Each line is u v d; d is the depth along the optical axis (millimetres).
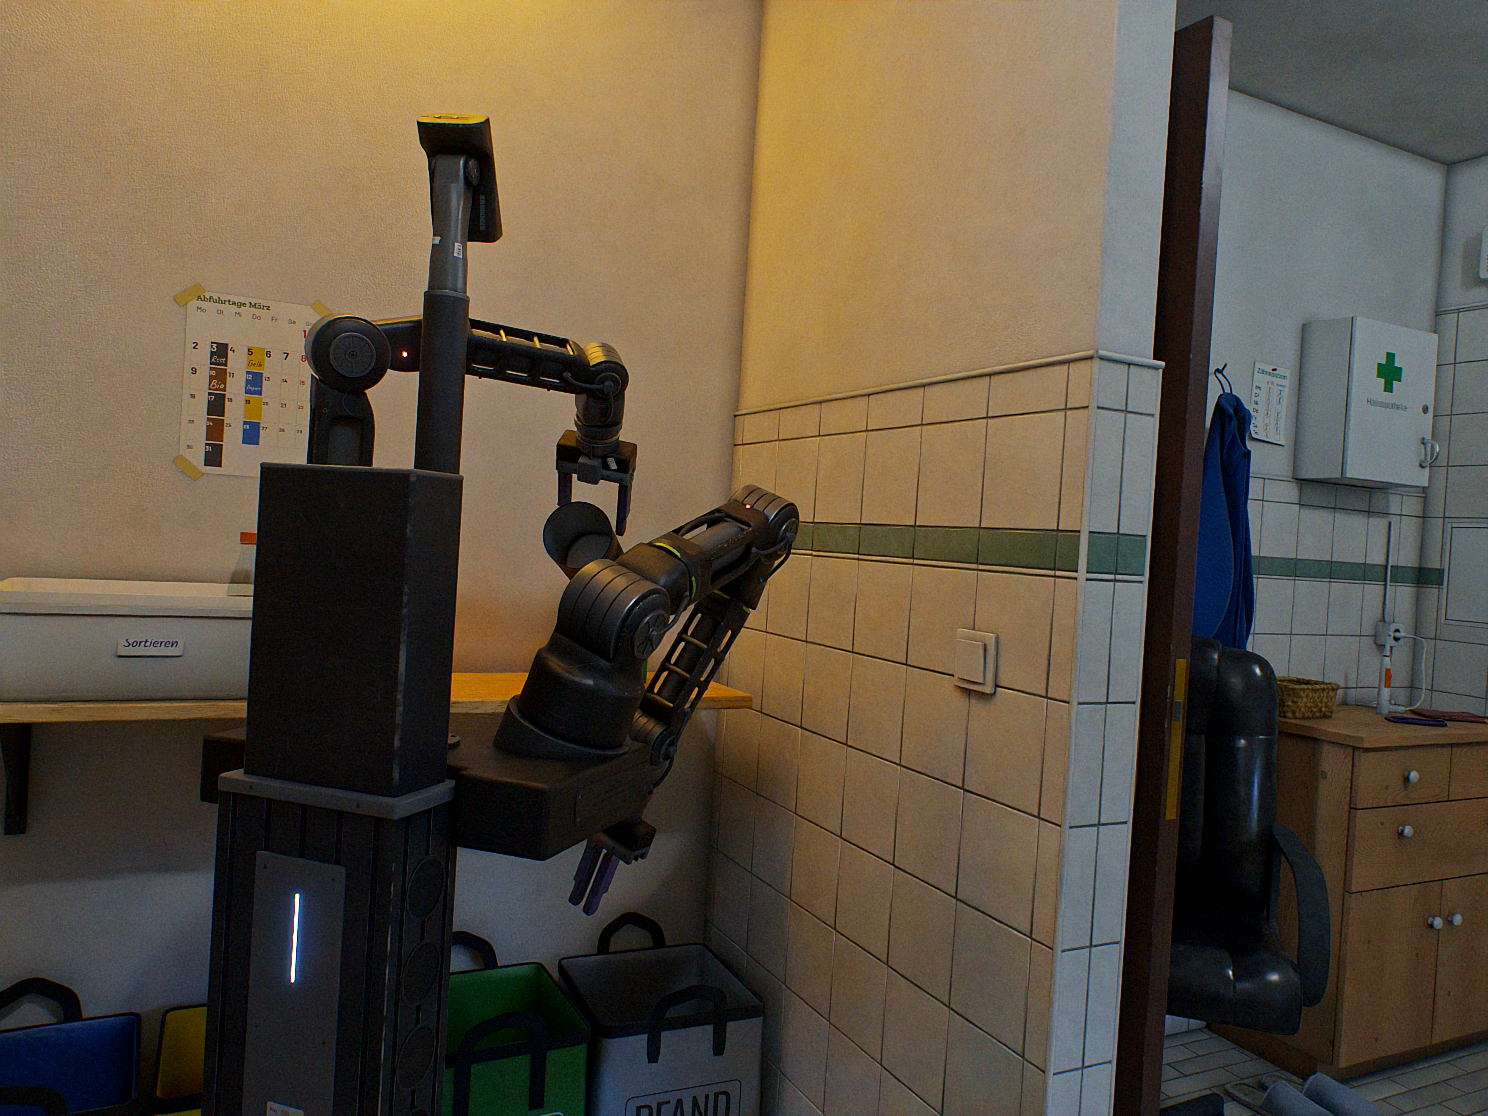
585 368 1466
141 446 1730
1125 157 1328
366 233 1872
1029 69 1456
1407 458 2966
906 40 1725
